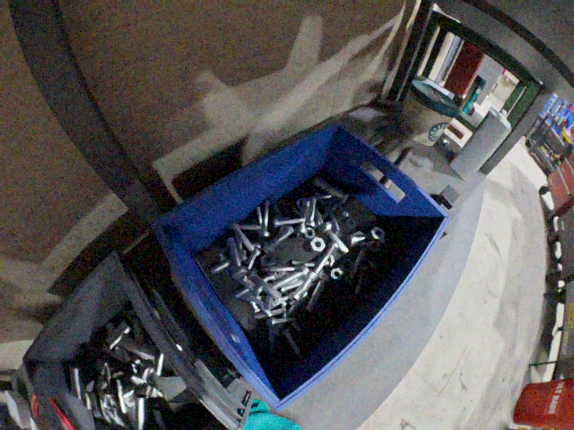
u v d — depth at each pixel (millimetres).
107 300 258
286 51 369
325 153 444
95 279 215
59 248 257
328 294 358
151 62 211
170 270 392
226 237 401
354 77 613
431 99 497
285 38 337
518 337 433
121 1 97
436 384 408
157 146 338
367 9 364
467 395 361
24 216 156
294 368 258
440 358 453
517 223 754
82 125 147
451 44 991
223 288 352
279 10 267
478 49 526
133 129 273
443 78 1832
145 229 454
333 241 391
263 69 375
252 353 251
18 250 157
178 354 200
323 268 382
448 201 455
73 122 134
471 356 438
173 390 228
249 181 338
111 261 228
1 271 116
